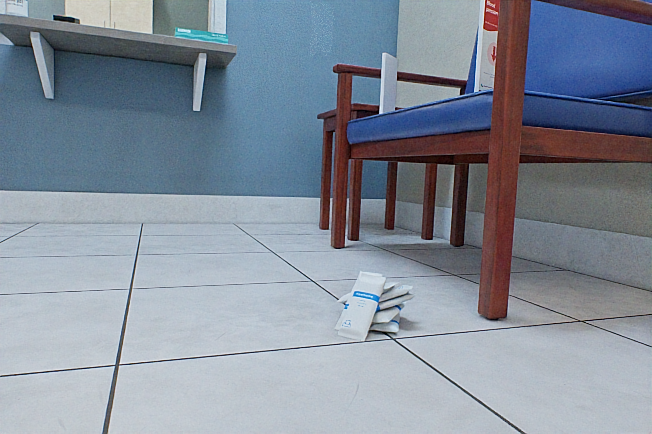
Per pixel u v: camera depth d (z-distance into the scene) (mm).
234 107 2345
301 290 1100
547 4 1486
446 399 590
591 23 1318
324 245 1796
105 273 1185
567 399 604
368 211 2644
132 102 2181
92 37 1834
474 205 1978
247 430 500
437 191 2236
